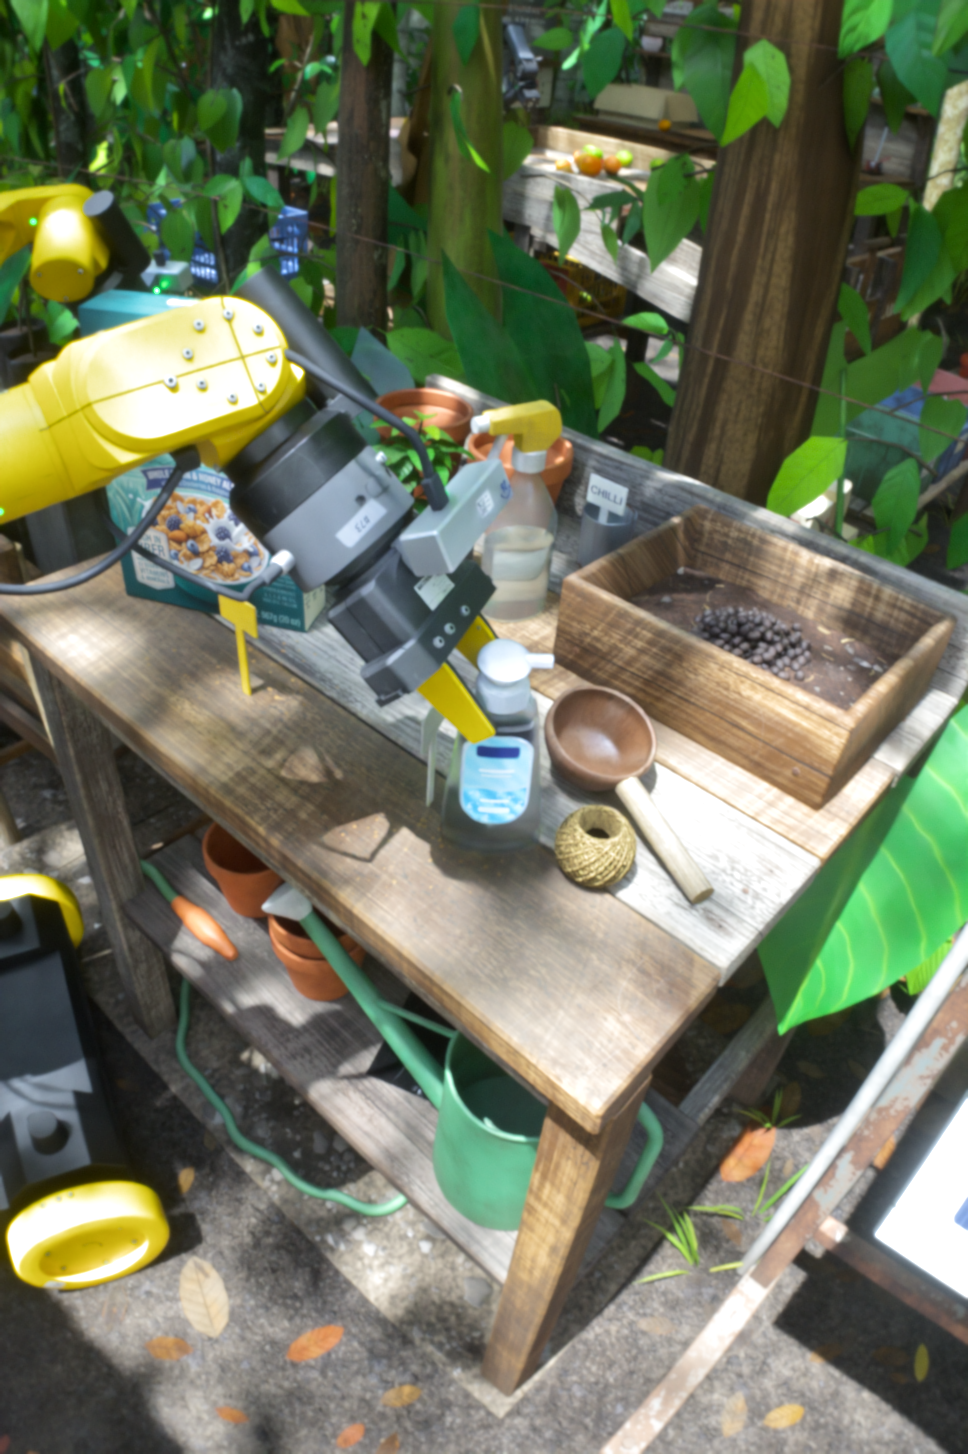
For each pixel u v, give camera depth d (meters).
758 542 1.000
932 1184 0.635
